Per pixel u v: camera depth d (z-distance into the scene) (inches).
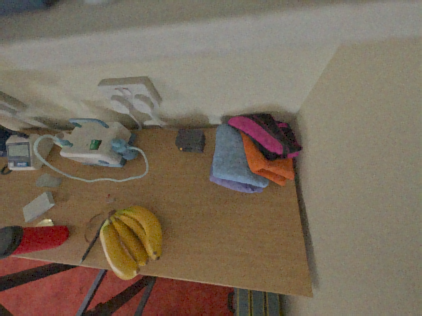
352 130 9.21
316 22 2.93
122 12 3.75
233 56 11.76
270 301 18.92
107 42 3.55
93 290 35.29
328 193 11.38
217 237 14.44
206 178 17.18
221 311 36.97
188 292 39.38
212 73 13.30
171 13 3.38
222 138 16.49
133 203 16.95
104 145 16.33
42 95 17.53
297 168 16.90
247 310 18.82
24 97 18.08
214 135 19.64
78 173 19.66
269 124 16.80
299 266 12.73
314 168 13.40
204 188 16.70
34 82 15.71
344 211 9.73
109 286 42.11
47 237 14.05
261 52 11.34
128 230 14.69
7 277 20.28
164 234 15.13
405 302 6.25
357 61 8.94
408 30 2.95
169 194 16.90
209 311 37.24
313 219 13.40
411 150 6.15
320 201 12.39
